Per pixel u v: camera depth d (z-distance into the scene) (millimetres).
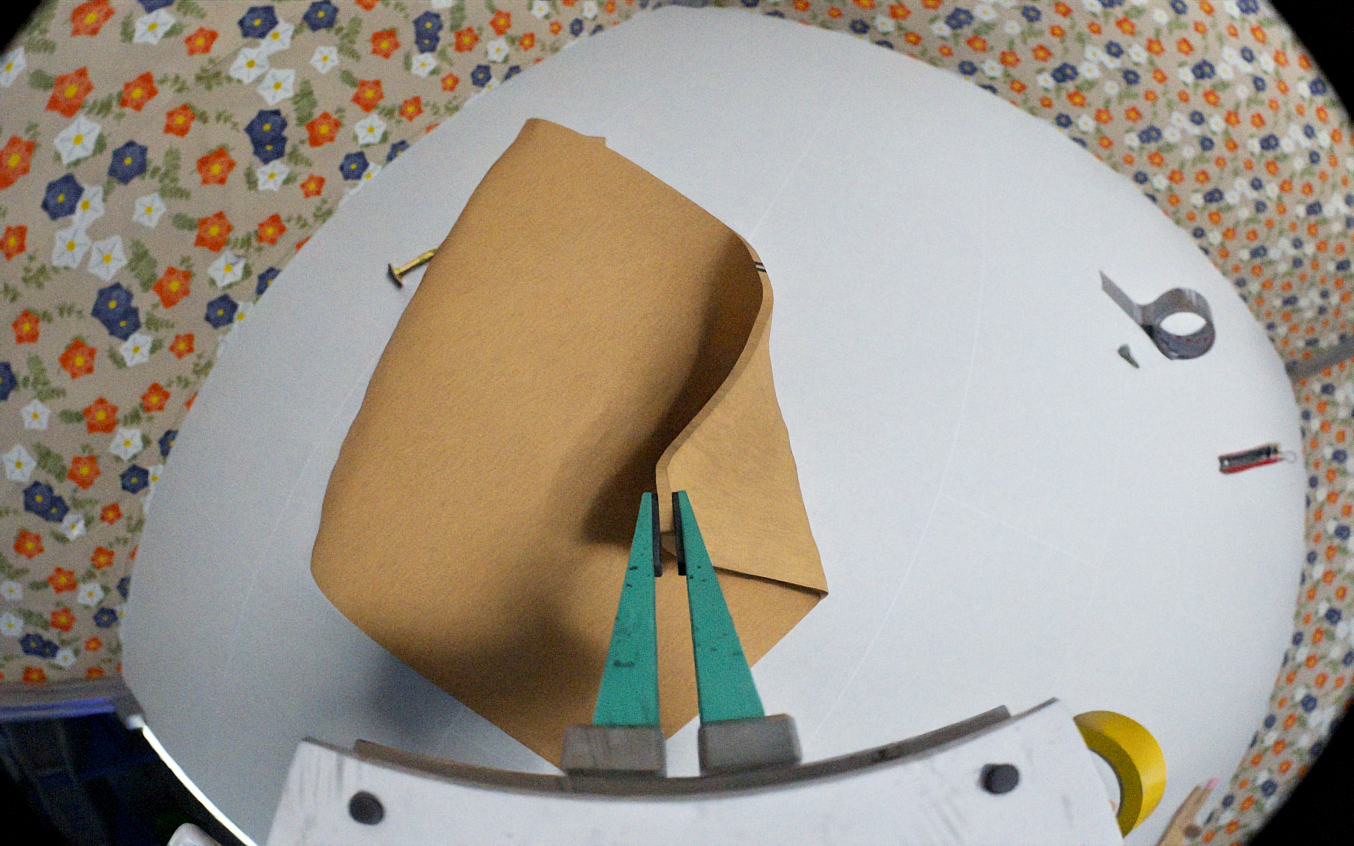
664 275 199
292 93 168
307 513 197
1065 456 201
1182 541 170
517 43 311
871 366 222
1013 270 249
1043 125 357
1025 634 167
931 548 189
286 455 209
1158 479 190
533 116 309
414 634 160
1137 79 177
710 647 79
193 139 123
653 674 74
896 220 261
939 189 277
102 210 87
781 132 295
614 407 197
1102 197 303
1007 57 301
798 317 232
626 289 202
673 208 194
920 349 226
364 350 231
